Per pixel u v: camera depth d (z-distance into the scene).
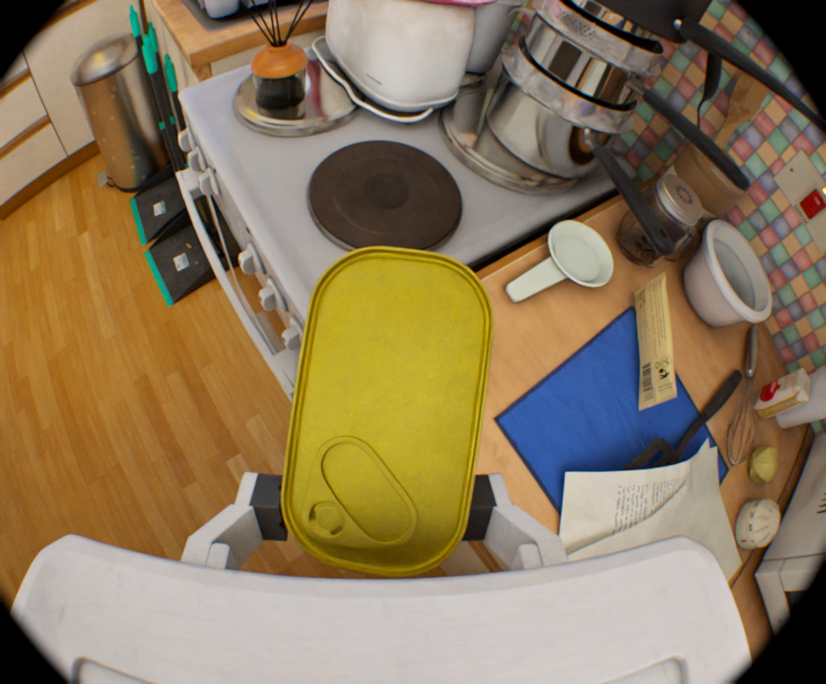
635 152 0.648
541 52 0.410
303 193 0.488
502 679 0.067
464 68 0.506
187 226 1.440
